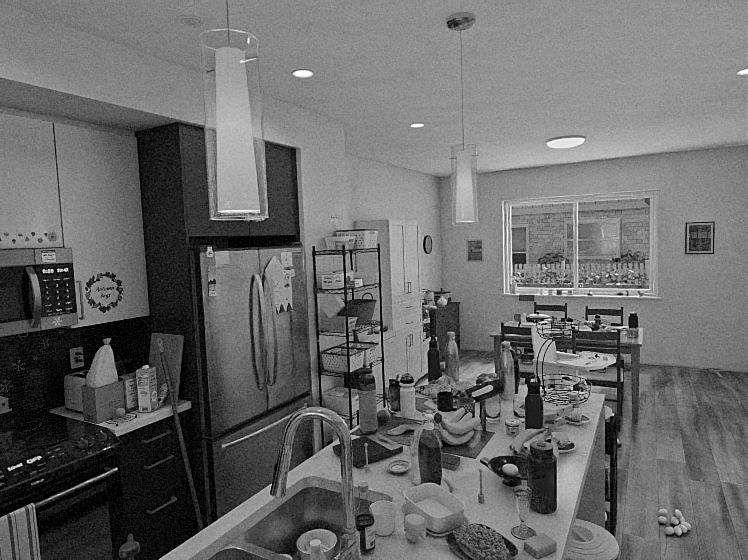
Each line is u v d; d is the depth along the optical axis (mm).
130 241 2745
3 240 2205
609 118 4134
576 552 2106
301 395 3423
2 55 1862
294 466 3358
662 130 4718
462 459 1882
